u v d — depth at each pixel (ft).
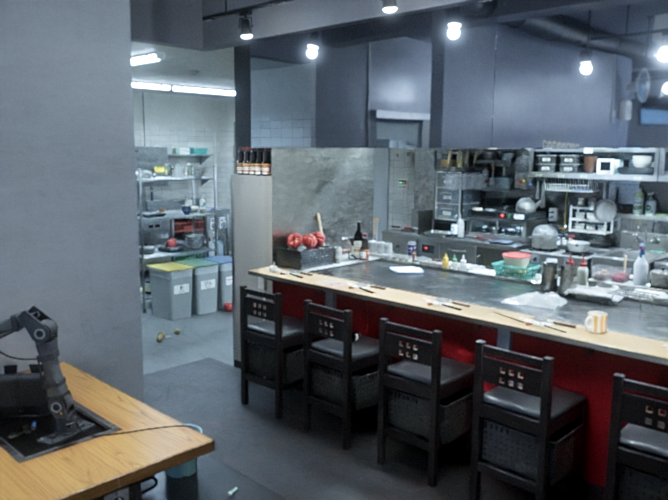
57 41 9.322
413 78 11.668
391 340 11.015
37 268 9.463
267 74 14.398
